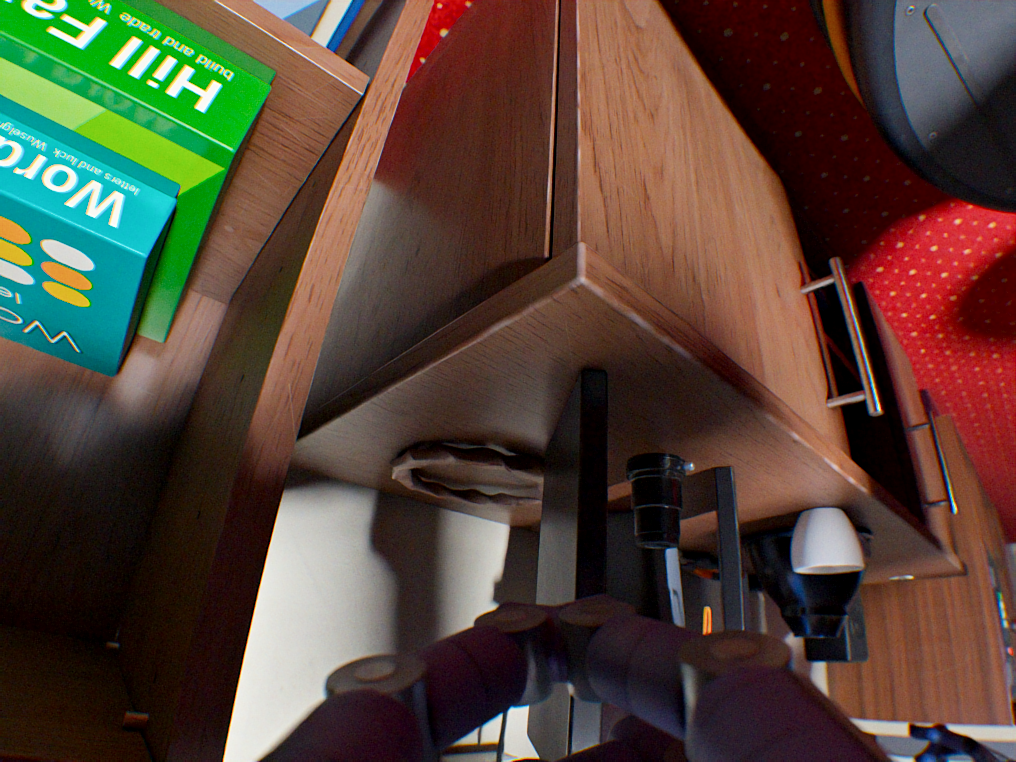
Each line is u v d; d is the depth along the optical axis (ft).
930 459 2.877
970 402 4.324
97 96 0.645
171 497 1.022
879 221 2.612
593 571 0.693
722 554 1.123
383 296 1.317
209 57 0.750
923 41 1.050
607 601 0.426
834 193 2.498
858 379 2.344
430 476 1.541
